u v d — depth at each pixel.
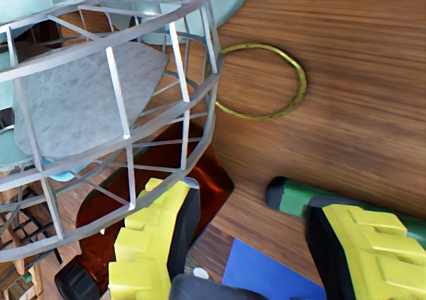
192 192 0.124
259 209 0.291
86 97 0.120
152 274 0.091
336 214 0.097
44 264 3.308
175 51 0.083
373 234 0.087
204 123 0.299
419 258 0.079
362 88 0.201
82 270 0.211
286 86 0.234
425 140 0.189
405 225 0.201
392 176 0.207
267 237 0.296
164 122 0.080
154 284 0.087
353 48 0.197
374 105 0.200
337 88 0.211
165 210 0.115
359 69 0.199
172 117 0.082
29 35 1.834
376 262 0.080
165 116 0.081
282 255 0.292
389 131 0.200
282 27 0.221
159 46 0.303
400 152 0.200
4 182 0.071
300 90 0.224
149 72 0.109
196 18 0.247
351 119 0.212
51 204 0.076
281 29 0.222
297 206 0.243
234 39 0.249
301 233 0.270
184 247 0.112
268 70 0.239
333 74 0.210
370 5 0.184
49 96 0.137
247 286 0.536
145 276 0.090
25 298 3.549
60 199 2.396
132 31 0.073
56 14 0.107
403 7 0.175
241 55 0.250
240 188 0.297
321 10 0.202
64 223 2.514
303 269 0.281
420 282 0.072
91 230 0.084
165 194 0.124
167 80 0.312
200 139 0.114
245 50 0.246
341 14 0.195
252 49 0.242
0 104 0.169
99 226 0.084
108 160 0.138
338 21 0.197
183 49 0.286
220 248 1.371
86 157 0.073
